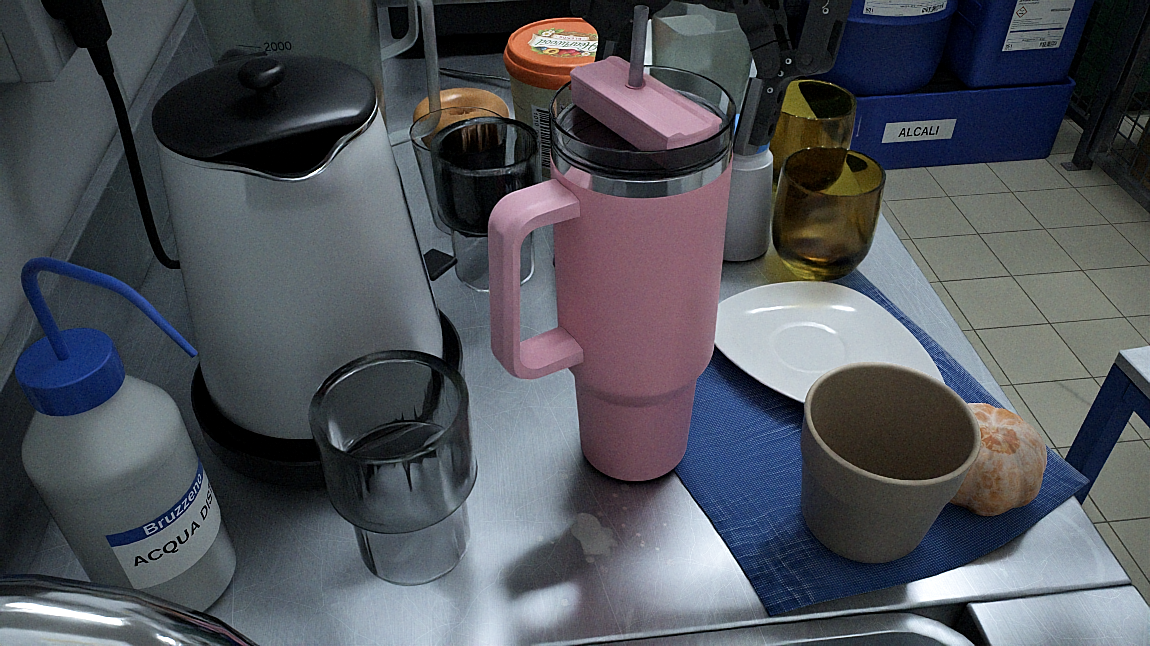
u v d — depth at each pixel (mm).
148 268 748
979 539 536
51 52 535
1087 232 2354
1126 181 2399
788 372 635
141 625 128
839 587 512
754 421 611
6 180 570
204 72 518
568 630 495
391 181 522
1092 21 2503
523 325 689
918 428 523
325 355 526
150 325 692
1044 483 568
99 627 125
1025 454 516
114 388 419
